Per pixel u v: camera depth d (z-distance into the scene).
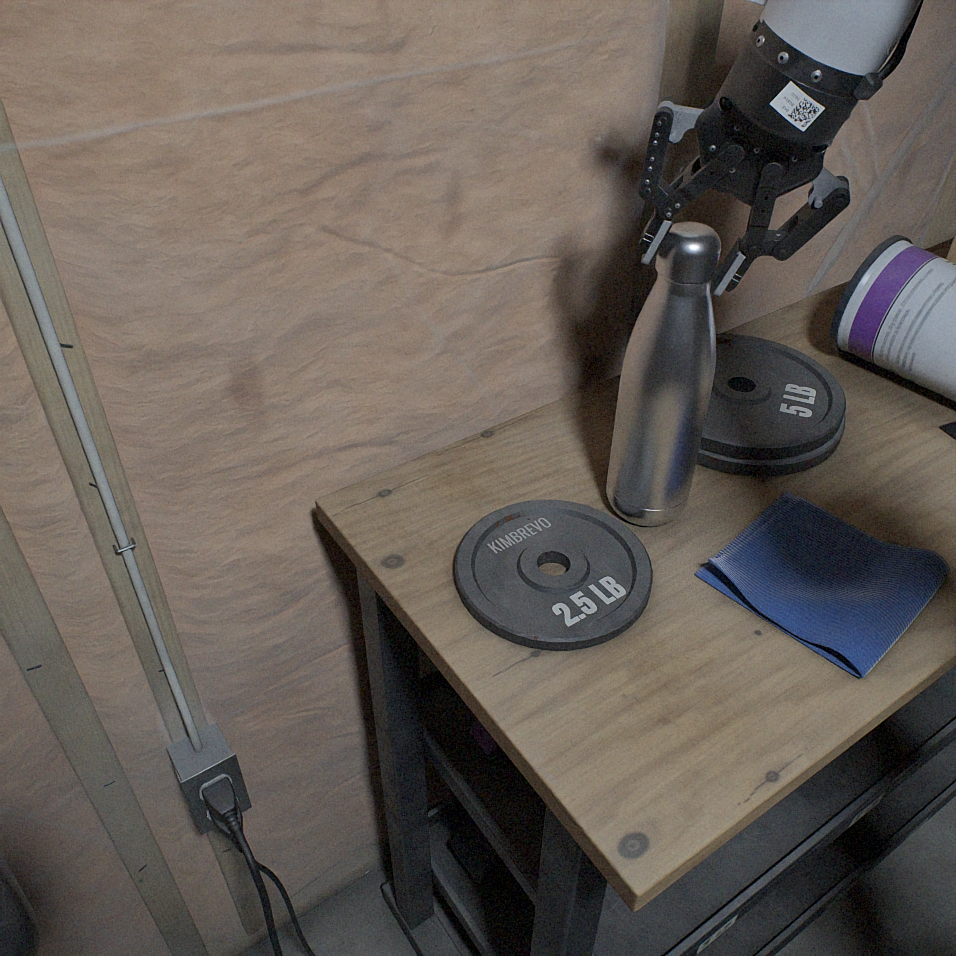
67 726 0.810
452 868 1.151
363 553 0.737
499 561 0.718
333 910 1.276
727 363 0.910
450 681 0.660
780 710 0.621
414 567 0.725
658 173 0.570
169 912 1.068
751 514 0.777
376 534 0.755
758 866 0.849
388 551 0.739
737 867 0.848
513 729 0.607
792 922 1.101
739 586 0.691
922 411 0.898
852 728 0.610
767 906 1.116
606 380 0.938
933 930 1.260
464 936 1.250
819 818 0.887
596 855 0.550
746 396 0.857
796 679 0.641
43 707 0.783
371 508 0.780
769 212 0.563
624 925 0.806
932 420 0.886
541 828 0.877
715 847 0.561
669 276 0.621
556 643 0.652
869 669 0.641
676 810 0.562
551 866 0.654
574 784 0.576
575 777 0.580
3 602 0.700
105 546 0.727
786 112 0.501
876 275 0.885
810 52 0.478
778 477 0.816
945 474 0.821
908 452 0.846
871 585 0.698
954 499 0.794
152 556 0.764
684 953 0.781
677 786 0.575
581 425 0.876
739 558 0.728
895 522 0.770
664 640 0.668
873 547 0.739
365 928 1.257
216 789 0.885
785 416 0.839
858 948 1.241
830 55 0.476
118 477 0.699
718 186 0.567
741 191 0.565
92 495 0.694
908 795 1.234
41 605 0.722
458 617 0.684
